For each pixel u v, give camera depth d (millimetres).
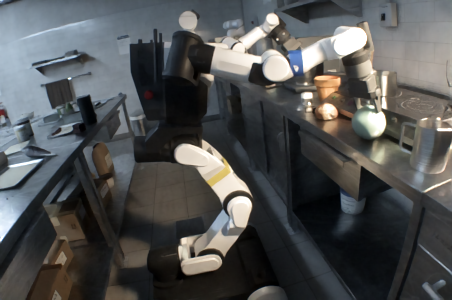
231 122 3653
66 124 1897
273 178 2083
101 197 1991
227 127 3774
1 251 587
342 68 1902
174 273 1268
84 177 1403
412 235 651
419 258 607
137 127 4066
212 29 4073
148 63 904
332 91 1341
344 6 1497
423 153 622
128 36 3851
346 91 1262
